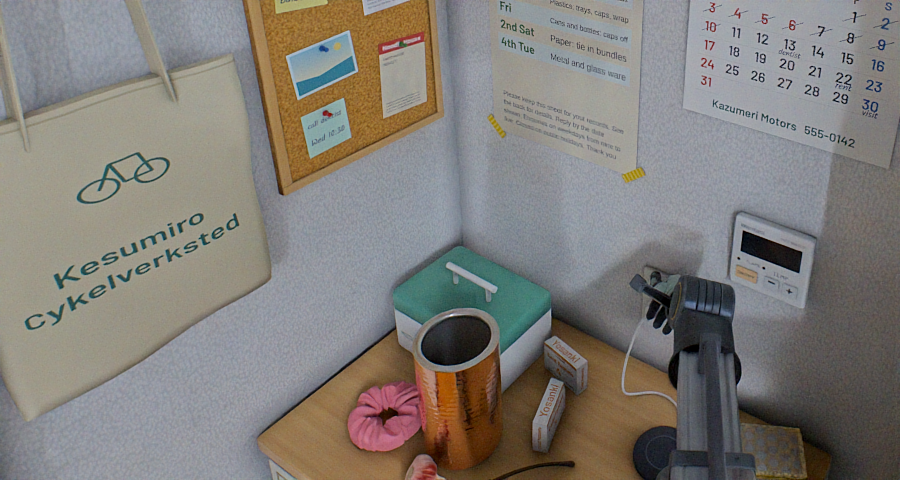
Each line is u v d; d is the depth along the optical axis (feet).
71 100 2.236
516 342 3.614
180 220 2.563
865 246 2.996
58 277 2.258
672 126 3.314
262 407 3.358
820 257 3.129
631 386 3.717
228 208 2.735
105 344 2.419
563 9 3.416
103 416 2.702
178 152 2.526
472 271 3.930
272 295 3.263
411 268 4.073
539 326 3.777
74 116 2.220
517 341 3.620
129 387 2.766
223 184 2.715
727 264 3.412
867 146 2.830
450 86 4.013
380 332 3.964
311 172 3.261
